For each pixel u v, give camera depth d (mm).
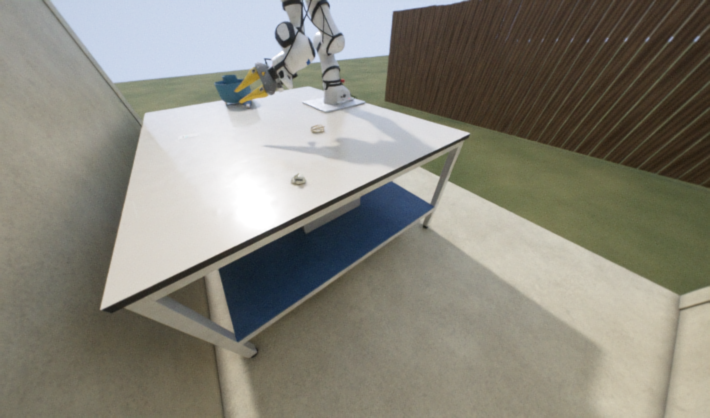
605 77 2265
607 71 2237
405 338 873
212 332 580
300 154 783
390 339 872
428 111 4243
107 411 389
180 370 619
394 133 918
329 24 1024
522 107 2965
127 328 518
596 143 2527
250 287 841
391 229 1067
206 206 554
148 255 431
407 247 1245
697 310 856
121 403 419
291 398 739
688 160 2068
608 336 855
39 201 465
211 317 965
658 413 682
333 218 1134
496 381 757
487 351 828
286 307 774
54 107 665
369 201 1252
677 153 2102
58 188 529
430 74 3873
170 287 415
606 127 2409
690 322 841
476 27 3005
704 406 614
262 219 507
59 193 525
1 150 442
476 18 2961
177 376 596
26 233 408
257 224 493
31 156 502
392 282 1072
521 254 1180
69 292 430
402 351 838
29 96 589
